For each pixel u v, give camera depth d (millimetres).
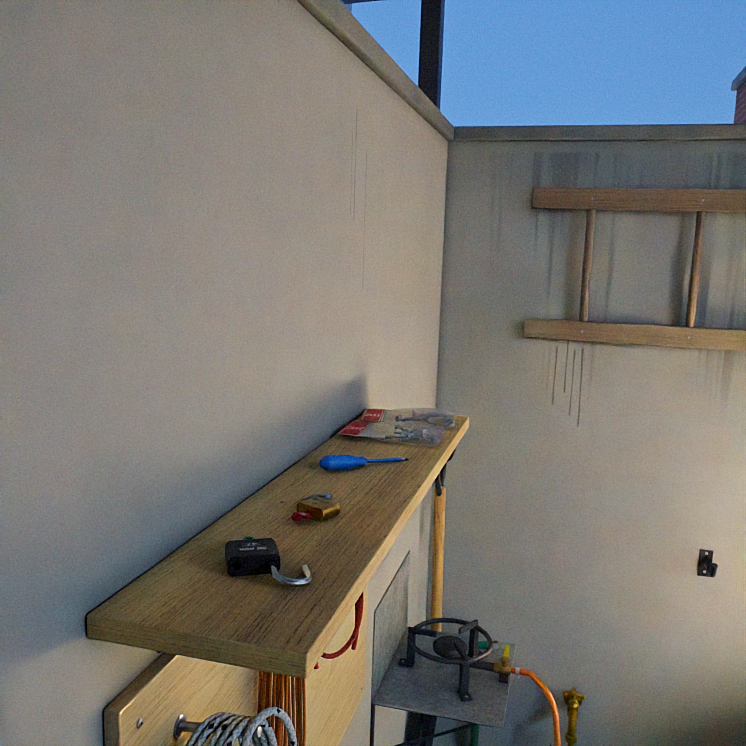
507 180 2064
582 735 2248
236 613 624
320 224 1107
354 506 897
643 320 2026
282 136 944
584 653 2209
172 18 678
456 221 2117
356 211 1281
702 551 2073
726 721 2130
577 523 2156
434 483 2251
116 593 653
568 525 2164
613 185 1995
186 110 713
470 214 2104
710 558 2070
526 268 2086
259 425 940
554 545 2183
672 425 2047
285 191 966
